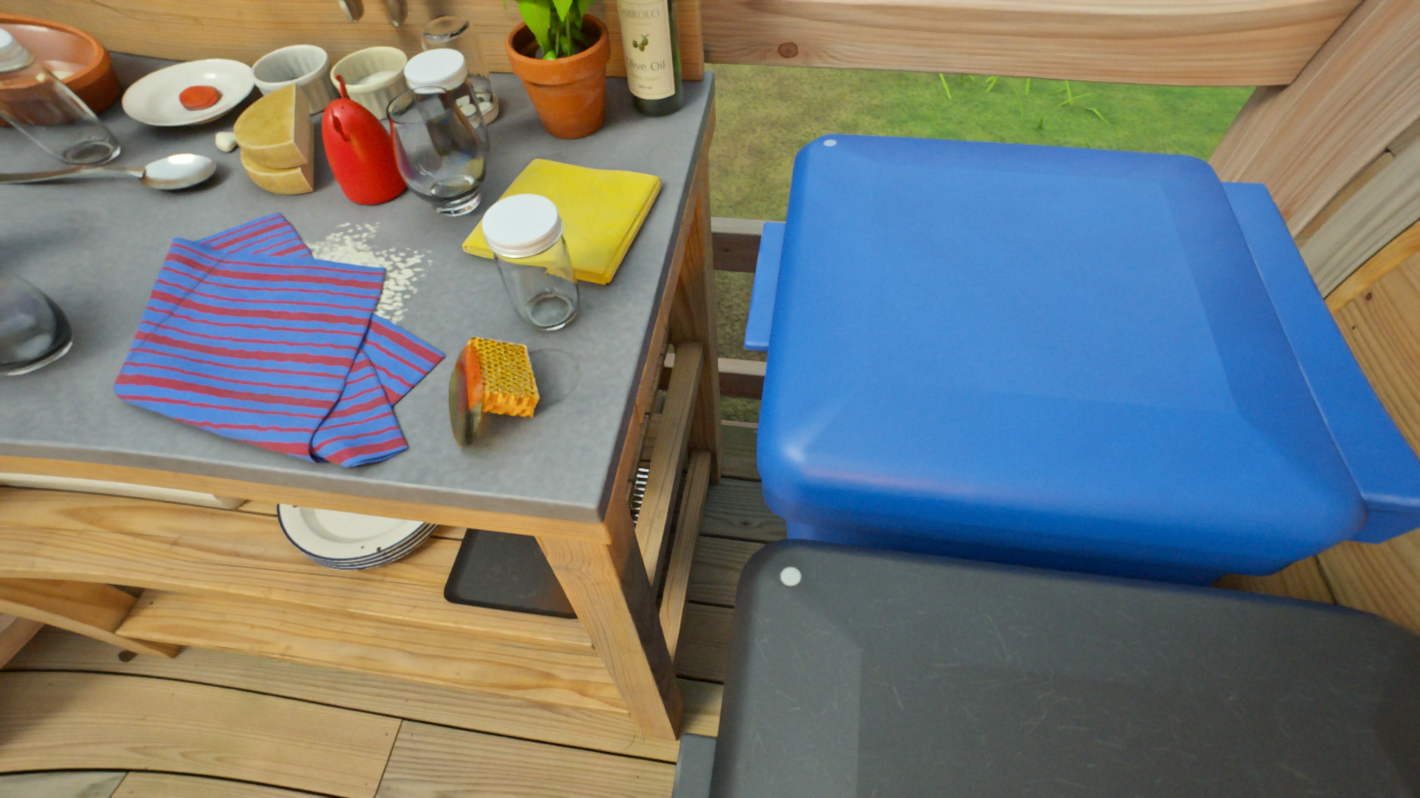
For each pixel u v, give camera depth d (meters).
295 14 0.882
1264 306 0.660
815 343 0.654
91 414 0.617
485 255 0.705
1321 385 0.624
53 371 0.648
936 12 0.882
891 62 0.942
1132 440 0.577
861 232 0.729
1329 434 0.590
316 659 1.232
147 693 1.372
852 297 0.678
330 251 0.726
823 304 0.681
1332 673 0.469
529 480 0.559
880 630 0.495
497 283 0.688
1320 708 0.453
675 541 1.353
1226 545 0.574
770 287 0.737
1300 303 0.680
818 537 0.721
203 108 0.881
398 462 0.574
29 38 0.931
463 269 0.701
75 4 0.934
